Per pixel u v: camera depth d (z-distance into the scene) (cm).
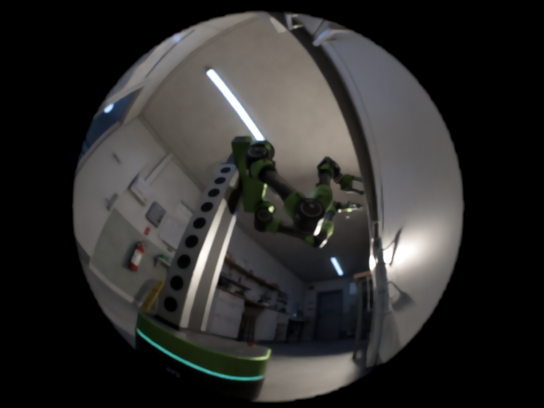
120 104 184.4
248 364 26.5
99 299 39.5
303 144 230.8
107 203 135.1
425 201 13.5
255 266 406.8
